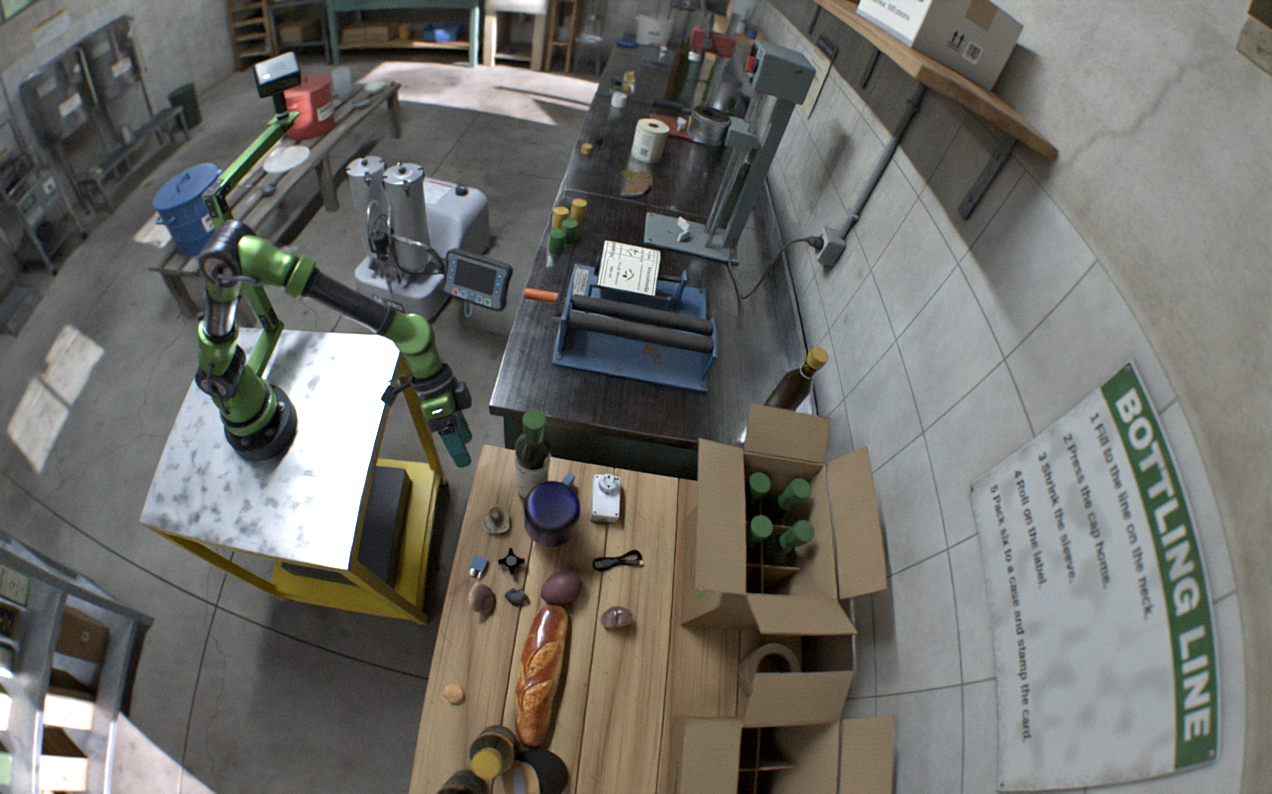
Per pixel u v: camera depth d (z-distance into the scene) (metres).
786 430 0.740
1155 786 0.126
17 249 1.762
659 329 1.030
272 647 1.275
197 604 1.269
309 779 1.053
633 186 1.509
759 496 0.731
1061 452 0.398
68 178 2.138
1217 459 0.189
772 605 0.586
